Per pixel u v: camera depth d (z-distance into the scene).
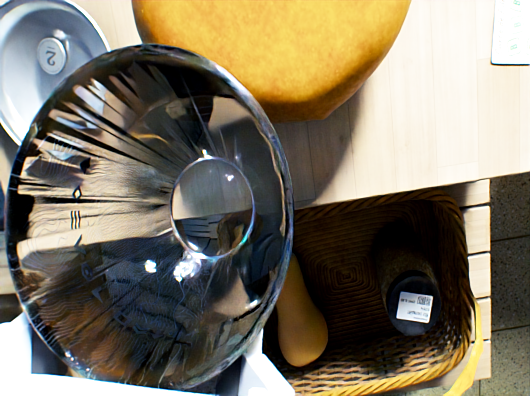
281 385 0.125
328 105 0.304
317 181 0.398
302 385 0.753
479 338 0.537
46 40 0.356
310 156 0.392
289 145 0.389
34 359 0.128
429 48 0.370
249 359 0.134
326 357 0.792
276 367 0.784
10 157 0.387
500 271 1.442
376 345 0.789
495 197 1.377
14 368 0.124
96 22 0.360
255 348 0.141
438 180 0.400
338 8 0.269
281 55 0.280
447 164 0.396
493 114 0.385
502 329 1.497
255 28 0.275
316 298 0.780
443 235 0.725
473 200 0.744
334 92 0.296
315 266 0.762
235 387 0.140
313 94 0.292
